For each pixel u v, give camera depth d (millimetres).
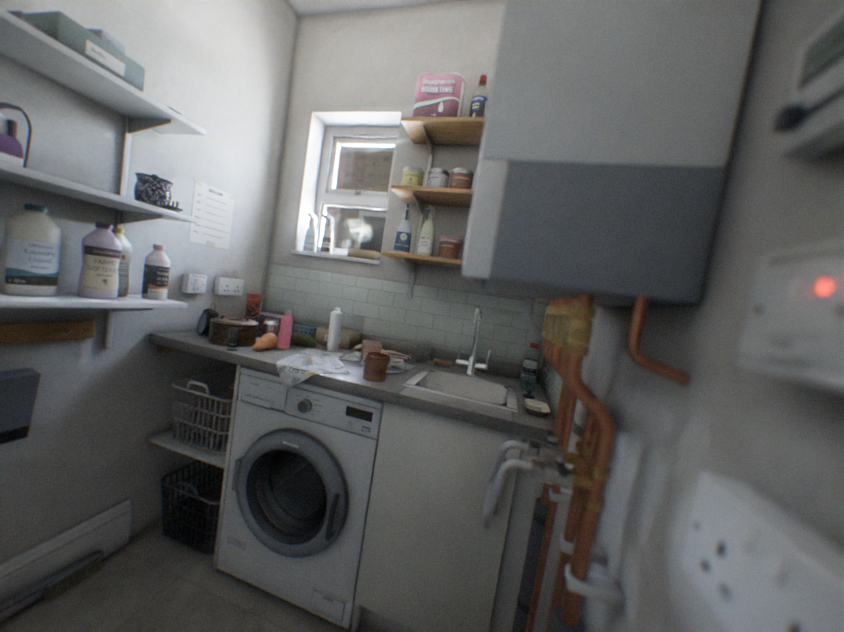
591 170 384
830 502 198
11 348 948
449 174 1473
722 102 346
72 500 1153
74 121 997
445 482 1002
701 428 328
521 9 398
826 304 184
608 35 373
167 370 1408
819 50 230
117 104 1022
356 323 1731
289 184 1836
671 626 323
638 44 366
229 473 1248
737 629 209
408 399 1015
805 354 189
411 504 1034
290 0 1703
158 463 1439
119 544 1313
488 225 414
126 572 1221
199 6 1291
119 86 907
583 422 730
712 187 353
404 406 1035
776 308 214
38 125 927
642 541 402
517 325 1509
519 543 966
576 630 438
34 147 927
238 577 1248
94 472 1205
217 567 1275
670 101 358
